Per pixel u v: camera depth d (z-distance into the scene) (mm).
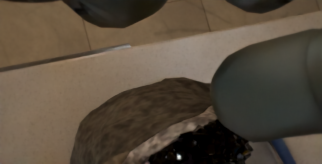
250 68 60
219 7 1369
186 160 210
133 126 231
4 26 1282
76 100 361
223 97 63
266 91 58
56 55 1287
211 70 378
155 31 1333
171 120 222
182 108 237
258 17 1379
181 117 225
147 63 373
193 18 1354
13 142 351
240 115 61
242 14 1375
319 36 56
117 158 217
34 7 1300
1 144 349
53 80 361
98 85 365
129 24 74
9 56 1271
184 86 303
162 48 376
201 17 1357
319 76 54
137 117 242
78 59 367
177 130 214
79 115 360
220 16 1365
